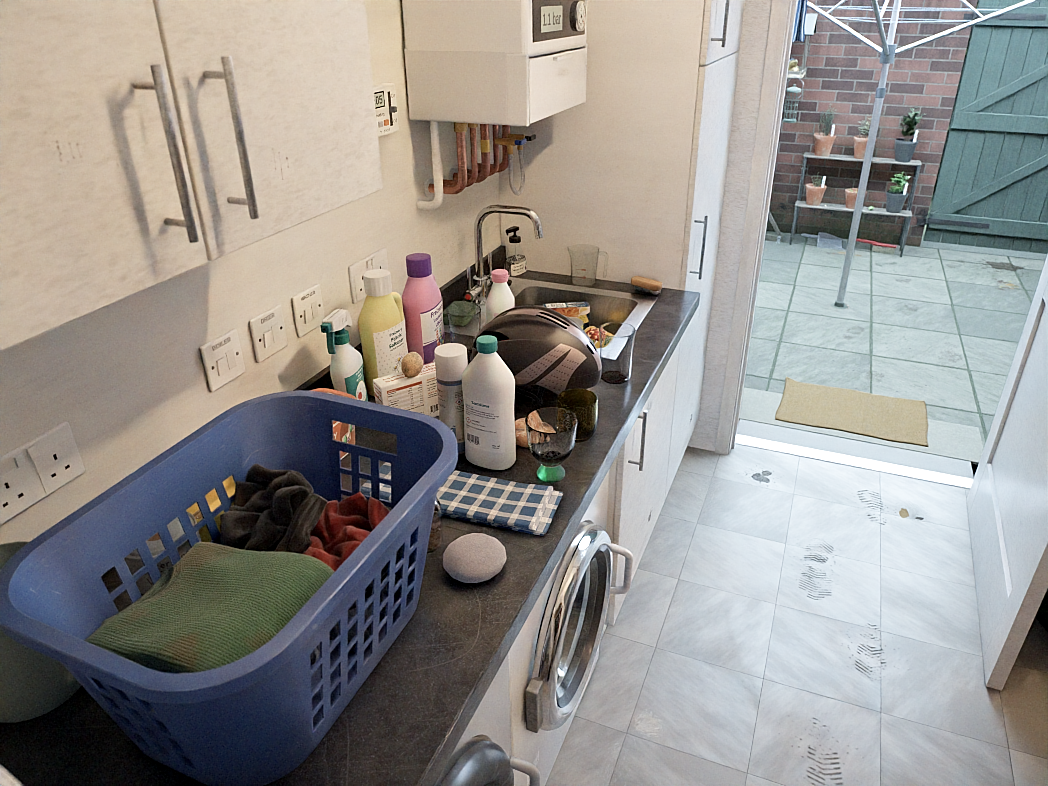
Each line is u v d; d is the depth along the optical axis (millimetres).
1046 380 2059
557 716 1507
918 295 4524
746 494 2769
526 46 1513
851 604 2265
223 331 1271
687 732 1881
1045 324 2180
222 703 677
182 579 847
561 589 1445
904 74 4940
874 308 4347
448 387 1319
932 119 4993
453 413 1344
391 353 1552
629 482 1854
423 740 857
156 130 708
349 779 814
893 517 2635
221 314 1260
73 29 613
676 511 2684
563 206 2159
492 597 1061
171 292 1152
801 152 5410
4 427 937
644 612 2251
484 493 1264
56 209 629
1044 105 4730
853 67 5038
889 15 4823
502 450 1315
